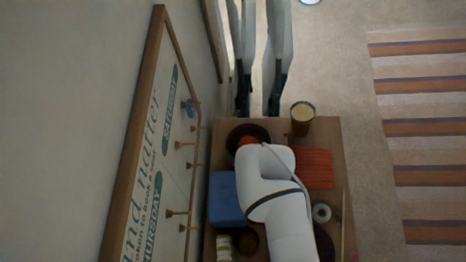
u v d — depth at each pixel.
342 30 2.495
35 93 0.363
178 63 0.849
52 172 0.387
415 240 1.744
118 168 0.548
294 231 0.591
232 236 1.097
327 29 2.517
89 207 0.463
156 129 0.678
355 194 1.899
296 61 2.407
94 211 0.476
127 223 0.535
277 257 0.574
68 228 0.415
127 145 0.566
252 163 0.690
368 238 1.779
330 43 2.449
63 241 0.404
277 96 1.410
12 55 0.332
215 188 1.105
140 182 0.591
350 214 1.086
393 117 2.097
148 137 0.634
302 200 0.653
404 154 1.974
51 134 0.387
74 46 0.437
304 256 0.559
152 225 0.643
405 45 2.353
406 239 1.753
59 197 0.399
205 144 1.259
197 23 1.171
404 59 2.297
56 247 0.391
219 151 1.252
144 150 0.613
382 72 2.270
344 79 2.283
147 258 0.614
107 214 0.512
